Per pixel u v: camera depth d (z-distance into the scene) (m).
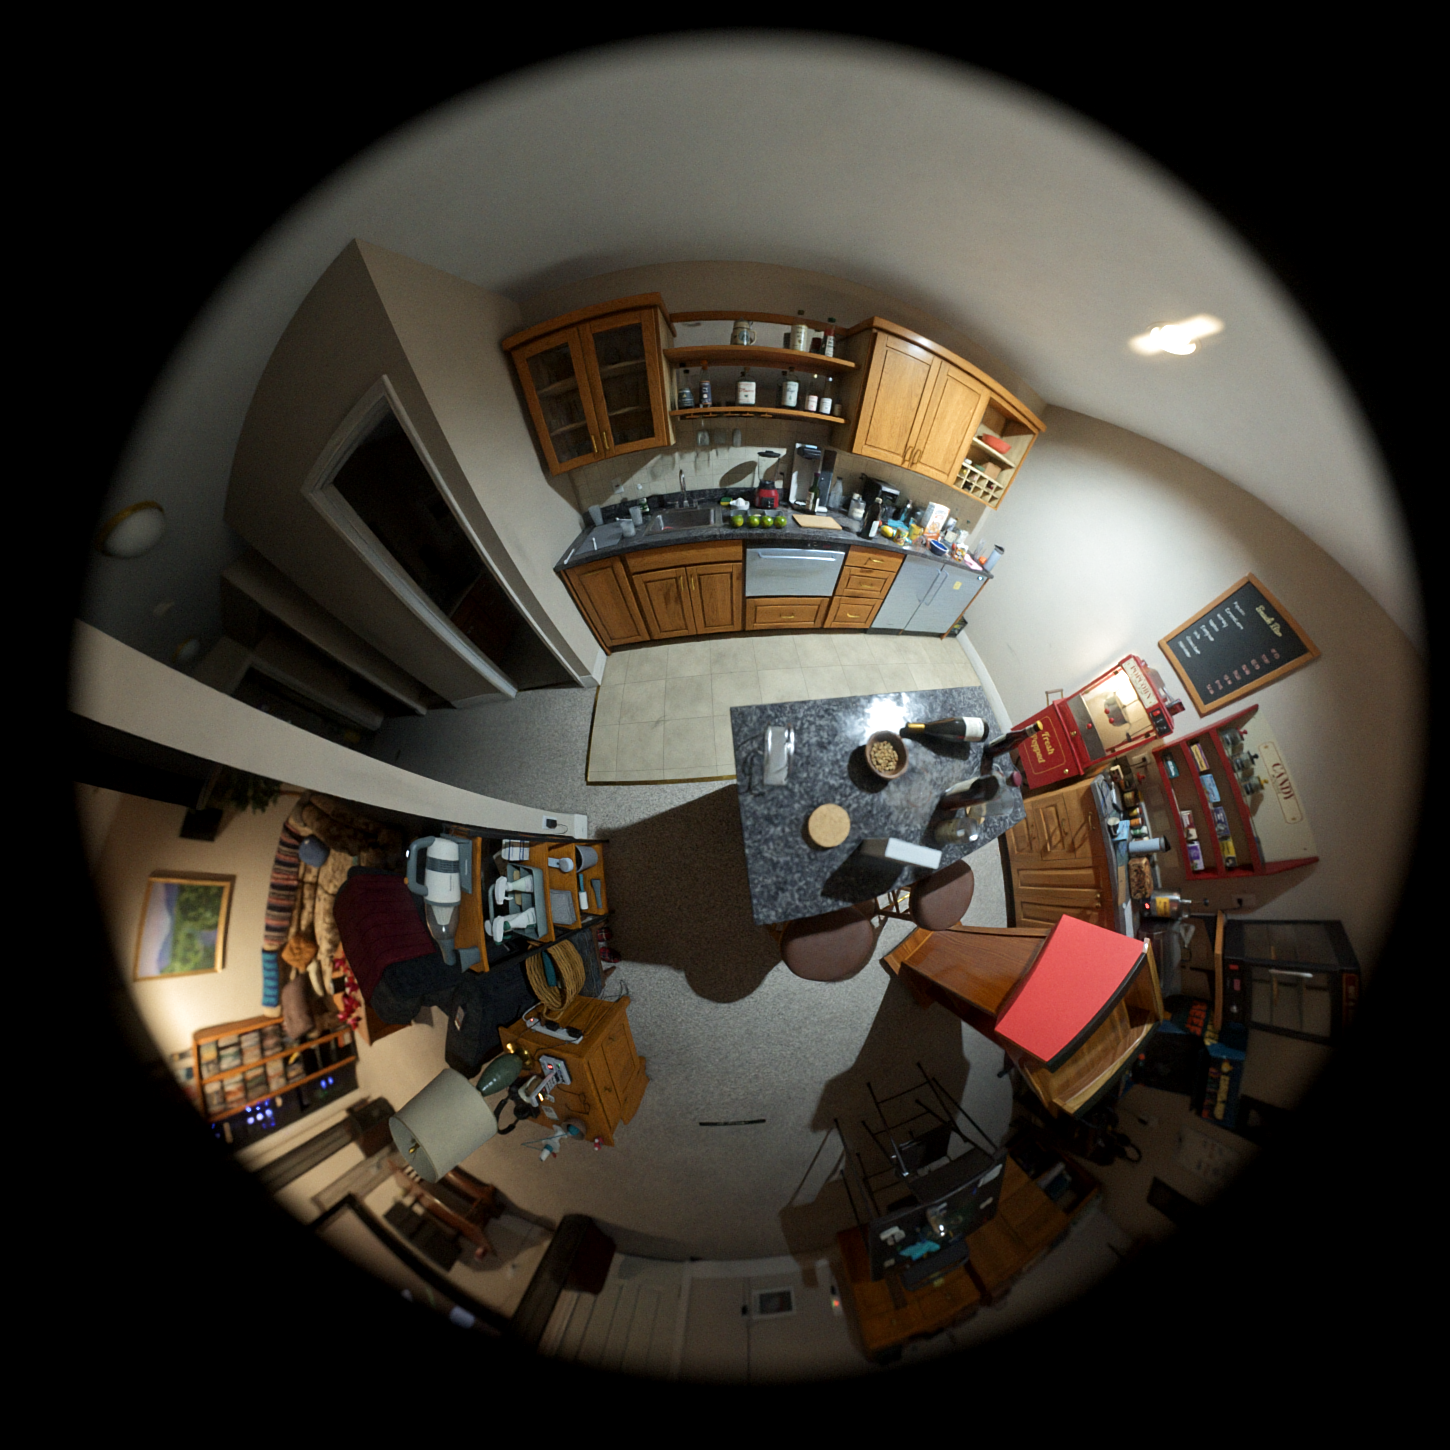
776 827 0.539
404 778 0.280
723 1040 0.673
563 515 1.048
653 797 1.408
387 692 1.000
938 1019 0.611
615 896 1.106
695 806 1.399
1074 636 0.852
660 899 1.130
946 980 0.542
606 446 0.718
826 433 0.969
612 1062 0.358
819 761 0.613
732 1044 0.659
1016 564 1.209
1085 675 0.805
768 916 0.441
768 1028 0.729
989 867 1.139
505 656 1.892
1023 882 0.877
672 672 1.811
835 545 1.250
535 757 1.457
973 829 0.410
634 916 1.061
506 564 0.736
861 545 1.226
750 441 1.029
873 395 0.572
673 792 1.430
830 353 0.448
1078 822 0.601
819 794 0.575
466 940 0.255
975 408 0.453
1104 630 0.604
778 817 0.549
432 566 0.959
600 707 1.664
